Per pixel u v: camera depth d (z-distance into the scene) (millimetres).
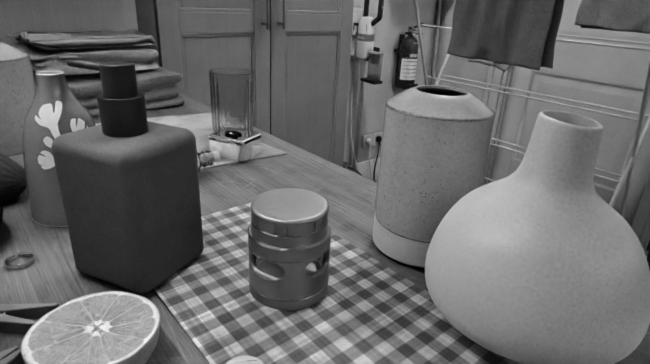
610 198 2344
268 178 566
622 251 248
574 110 2387
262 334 307
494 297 253
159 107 848
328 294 351
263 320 320
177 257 359
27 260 376
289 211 317
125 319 271
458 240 278
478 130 345
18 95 497
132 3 1026
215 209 480
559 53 2379
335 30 1722
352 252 410
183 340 300
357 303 343
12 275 356
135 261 323
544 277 242
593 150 256
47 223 427
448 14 2746
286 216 310
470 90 2745
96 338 255
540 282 242
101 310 278
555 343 242
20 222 433
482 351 303
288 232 306
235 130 640
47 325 262
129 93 315
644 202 2149
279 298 325
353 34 2348
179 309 326
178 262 361
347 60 1812
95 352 245
